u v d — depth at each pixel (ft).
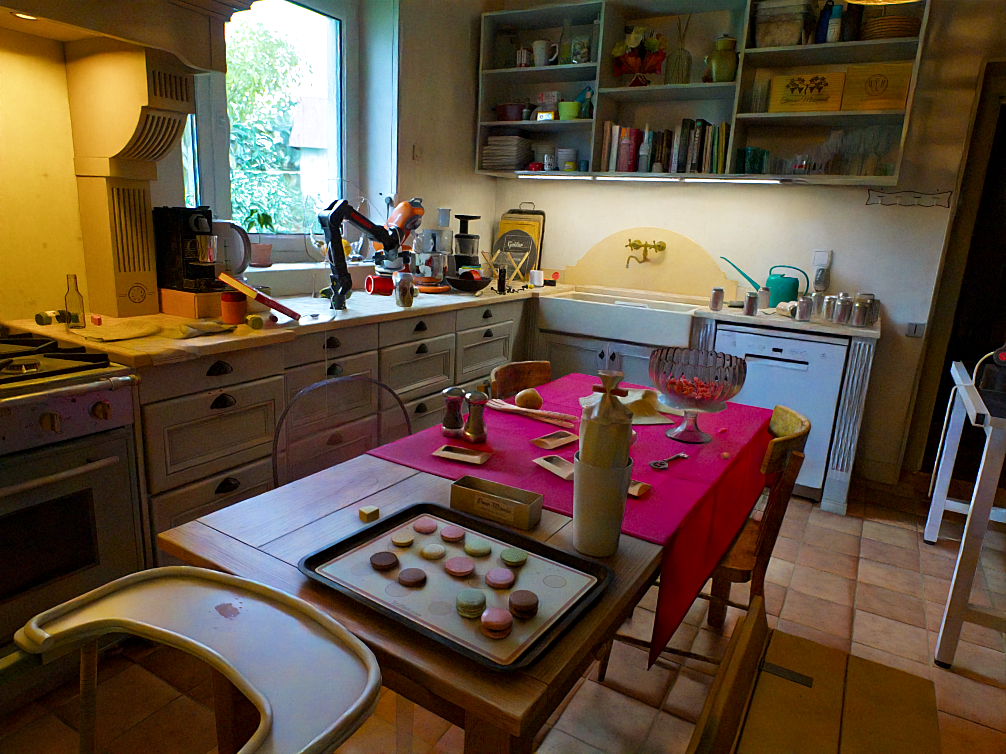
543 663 2.731
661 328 11.093
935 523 9.330
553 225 14.042
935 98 10.358
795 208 11.641
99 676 5.942
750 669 4.104
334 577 3.248
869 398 11.599
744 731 3.693
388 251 9.162
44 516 6.369
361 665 2.512
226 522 3.783
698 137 11.418
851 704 3.953
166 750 5.186
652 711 5.892
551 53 12.497
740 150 11.503
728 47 10.975
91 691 2.730
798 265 11.784
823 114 10.161
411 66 11.516
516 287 12.792
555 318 12.063
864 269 11.276
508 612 2.901
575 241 13.855
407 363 9.391
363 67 11.682
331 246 8.489
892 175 10.828
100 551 5.550
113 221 7.007
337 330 8.046
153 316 7.466
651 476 4.824
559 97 12.542
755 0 10.630
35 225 6.863
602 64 11.831
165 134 6.731
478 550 3.524
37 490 5.035
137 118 6.405
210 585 2.981
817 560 8.791
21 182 6.690
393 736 5.450
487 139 13.308
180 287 7.485
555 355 12.357
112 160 6.777
